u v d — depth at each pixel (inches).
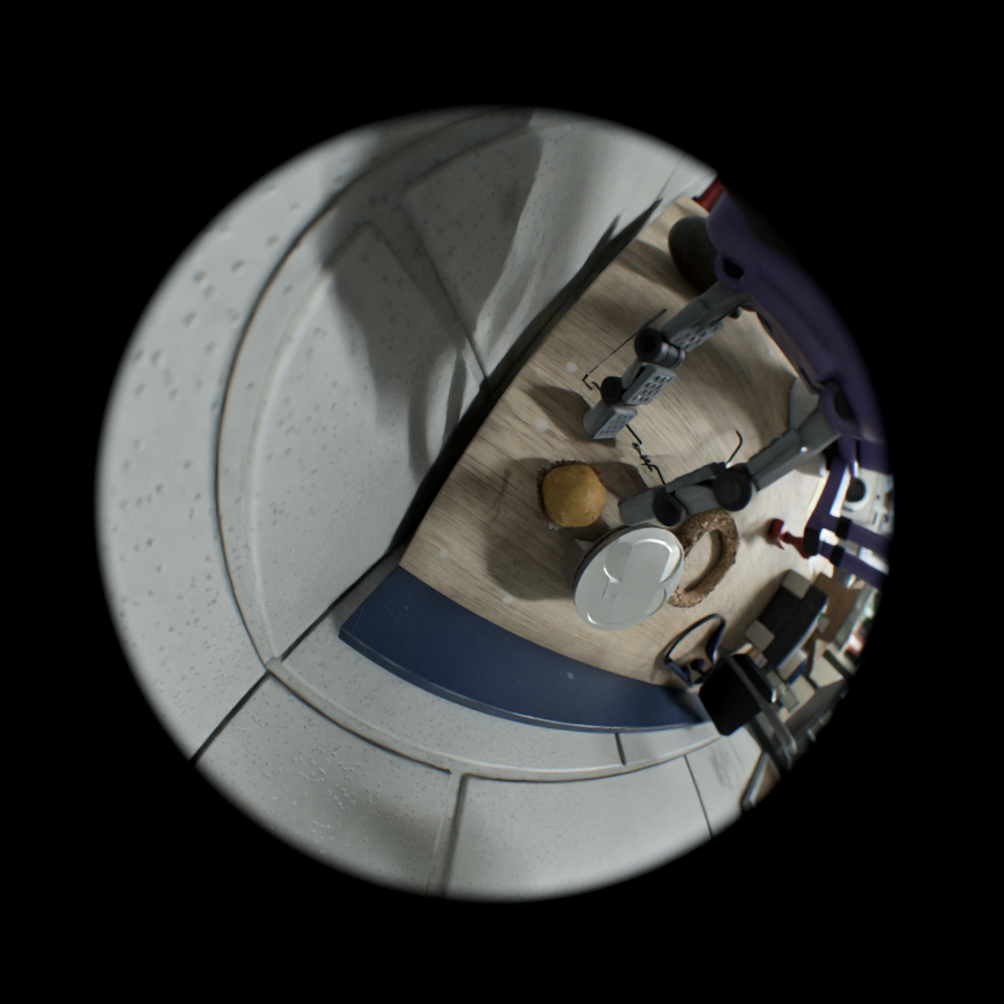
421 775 2.24
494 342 4.39
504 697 4.85
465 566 7.12
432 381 3.42
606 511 6.17
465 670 5.14
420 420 4.09
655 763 3.67
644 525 4.67
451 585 7.41
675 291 3.63
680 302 3.75
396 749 2.67
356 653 4.30
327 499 2.66
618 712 5.74
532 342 7.41
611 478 5.89
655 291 3.83
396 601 5.91
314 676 2.99
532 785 2.72
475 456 6.10
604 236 3.18
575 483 4.56
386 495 4.88
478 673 5.26
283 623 2.58
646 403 2.78
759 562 5.96
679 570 4.74
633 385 2.42
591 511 4.61
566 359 5.09
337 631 4.44
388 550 8.31
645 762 3.80
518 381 5.41
